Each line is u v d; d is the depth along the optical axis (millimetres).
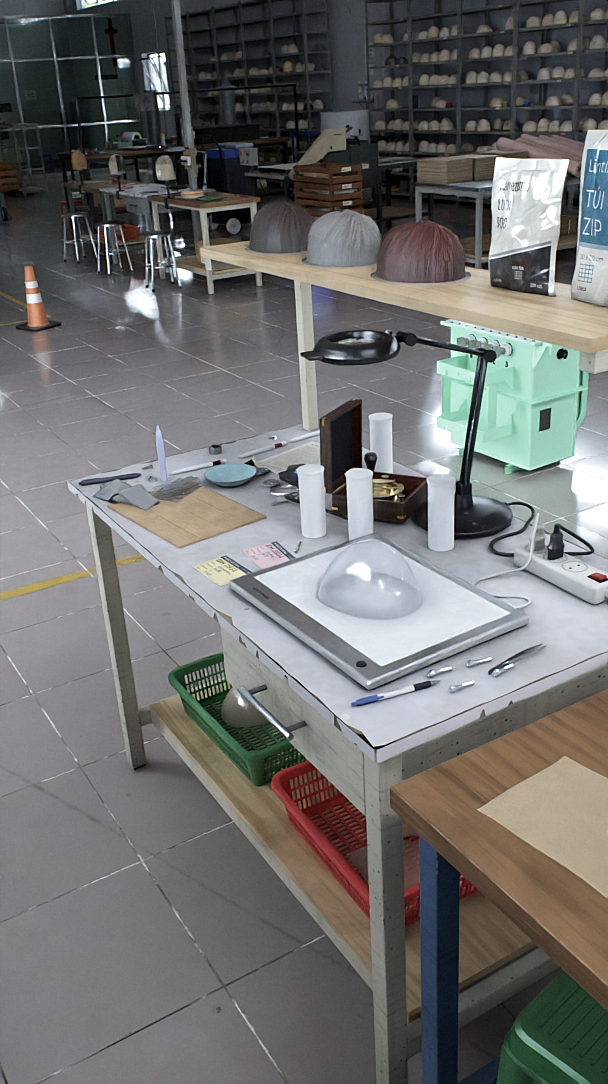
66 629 3328
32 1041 1886
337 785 1530
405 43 13289
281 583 1733
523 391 4192
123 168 9502
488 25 12677
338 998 1934
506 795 1288
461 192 8236
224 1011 1922
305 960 2021
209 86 19351
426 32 13024
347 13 15076
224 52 18519
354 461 2148
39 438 5207
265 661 1570
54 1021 1923
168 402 5674
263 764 2217
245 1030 1881
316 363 6272
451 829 1237
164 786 2549
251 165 10526
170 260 9224
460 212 12550
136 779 2582
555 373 4192
